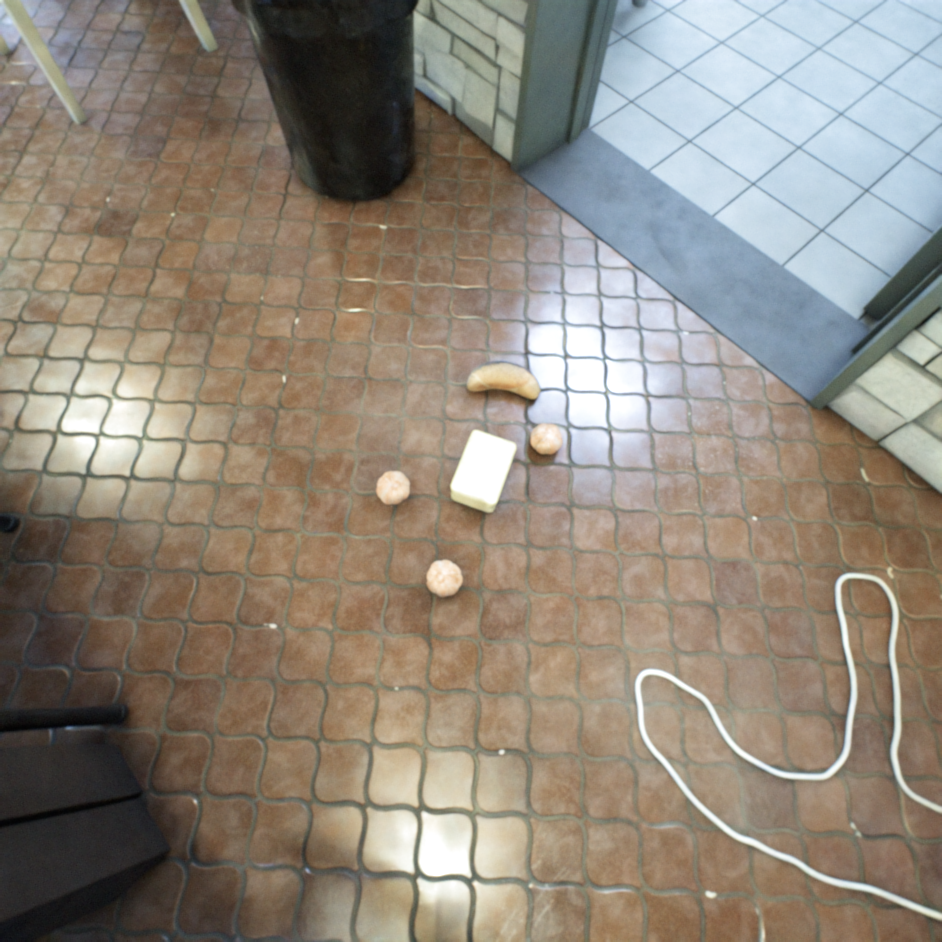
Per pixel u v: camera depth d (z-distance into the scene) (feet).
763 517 3.563
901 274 3.881
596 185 4.696
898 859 2.840
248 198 4.540
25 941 2.060
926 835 2.885
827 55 5.527
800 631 3.281
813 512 3.584
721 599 3.343
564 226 4.516
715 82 5.308
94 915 2.658
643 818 2.883
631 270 4.354
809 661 3.218
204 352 3.938
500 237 4.448
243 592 3.286
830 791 2.953
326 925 2.668
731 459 3.718
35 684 3.053
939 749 3.053
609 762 2.978
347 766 2.937
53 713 2.531
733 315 4.187
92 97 4.976
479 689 3.110
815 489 3.648
